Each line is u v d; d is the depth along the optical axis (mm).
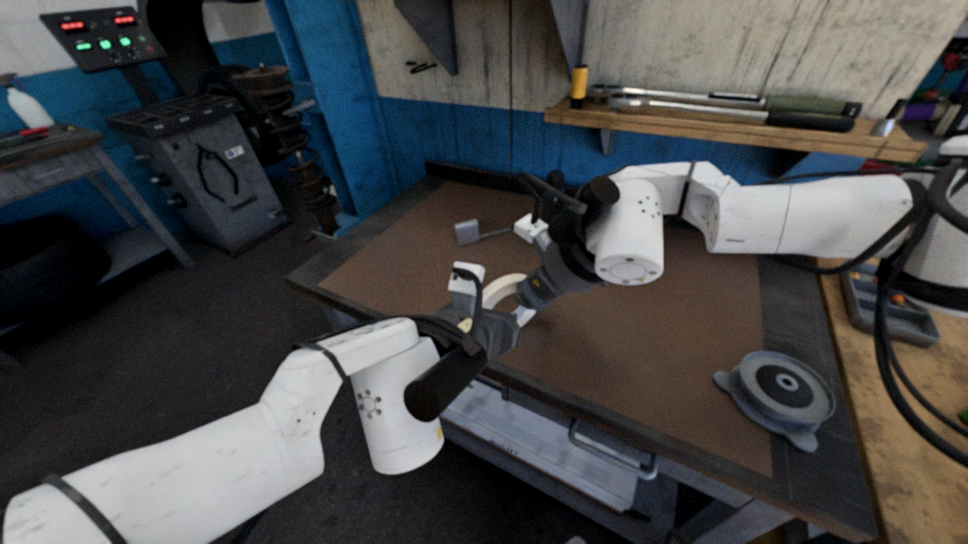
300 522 1201
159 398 1604
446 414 1180
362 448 1378
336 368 247
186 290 2176
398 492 1253
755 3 607
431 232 908
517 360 596
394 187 1342
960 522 436
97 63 1875
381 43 1004
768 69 649
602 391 544
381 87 1097
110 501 169
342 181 1225
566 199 351
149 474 183
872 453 501
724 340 602
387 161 1274
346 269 812
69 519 160
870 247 269
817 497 424
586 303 686
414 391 264
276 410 229
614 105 700
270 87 868
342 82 1030
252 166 2353
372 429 286
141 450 198
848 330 662
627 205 356
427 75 995
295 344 283
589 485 969
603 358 589
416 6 759
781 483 437
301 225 2683
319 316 1938
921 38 545
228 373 1686
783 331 610
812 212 296
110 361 1785
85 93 2113
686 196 362
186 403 1576
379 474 1302
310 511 1224
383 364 280
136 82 2040
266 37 2894
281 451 219
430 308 701
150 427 1498
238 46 2738
